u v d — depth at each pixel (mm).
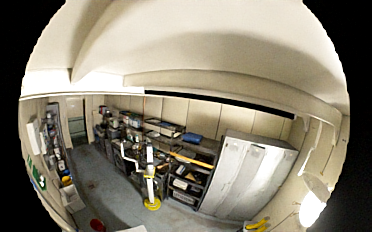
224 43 263
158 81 770
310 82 196
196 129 1878
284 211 444
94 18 99
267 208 849
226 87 566
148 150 1471
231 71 534
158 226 1095
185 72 665
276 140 1168
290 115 390
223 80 567
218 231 1011
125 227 853
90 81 634
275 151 915
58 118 1409
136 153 1977
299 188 439
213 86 599
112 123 2579
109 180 1867
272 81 431
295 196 430
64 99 1812
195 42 296
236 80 533
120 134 2770
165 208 1568
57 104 1325
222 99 577
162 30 80
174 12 52
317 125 450
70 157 1816
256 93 491
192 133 1757
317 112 264
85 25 105
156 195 1856
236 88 541
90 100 2912
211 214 1423
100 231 459
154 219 1239
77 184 1169
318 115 259
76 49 207
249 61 335
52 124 1190
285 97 403
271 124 1283
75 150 2270
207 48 327
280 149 880
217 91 582
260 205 983
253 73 454
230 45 265
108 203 1219
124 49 121
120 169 2429
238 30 61
